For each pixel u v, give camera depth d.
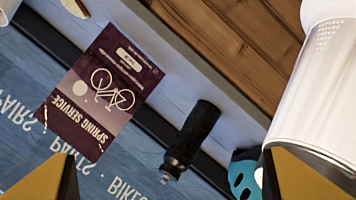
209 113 1.796
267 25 1.801
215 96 1.757
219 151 2.115
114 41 1.710
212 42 1.713
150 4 1.630
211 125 1.801
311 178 0.163
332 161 0.360
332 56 0.386
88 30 1.842
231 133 1.924
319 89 0.380
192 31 1.685
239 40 1.754
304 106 0.380
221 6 1.732
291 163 0.169
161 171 1.759
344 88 0.373
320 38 0.402
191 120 1.790
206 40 1.704
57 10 1.839
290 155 0.172
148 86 1.775
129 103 1.758
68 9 1.746
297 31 1.851
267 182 0.169
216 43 1.719
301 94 0.387
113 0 1.594
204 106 1.801
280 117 0.393
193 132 1.777
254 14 1.782
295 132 0.374
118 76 1.731
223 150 2.087
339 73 0.378
